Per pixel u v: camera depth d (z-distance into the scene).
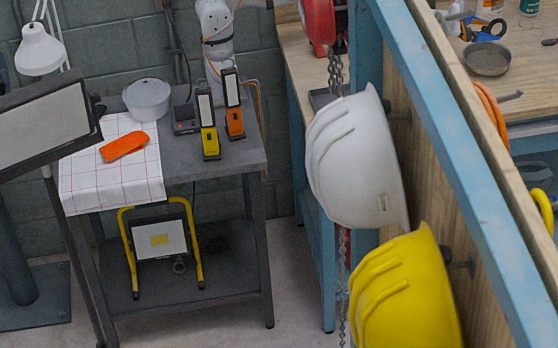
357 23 1.518
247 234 3.233
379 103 1.401
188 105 2.691
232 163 2.610
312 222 3.236
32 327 3.301
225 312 3.256
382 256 1.228
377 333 1.214
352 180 1.423
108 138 2.752
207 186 3.385
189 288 3.092
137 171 2.633
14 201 3.332
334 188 1.448
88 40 2.882
